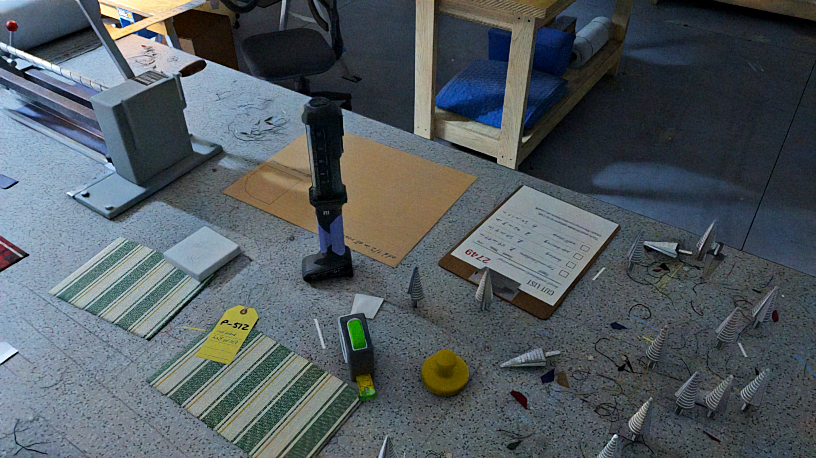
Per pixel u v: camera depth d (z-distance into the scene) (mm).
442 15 4401
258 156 1451
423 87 2810
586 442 896
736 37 4129
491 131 2823
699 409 938
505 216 1279
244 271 1161
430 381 954
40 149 1471
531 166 2985
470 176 1391
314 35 3144
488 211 1298
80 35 1967
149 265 1170
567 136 3190
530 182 1376
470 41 4069
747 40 4093
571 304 1100
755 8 4212
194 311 1085
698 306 1097
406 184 1367
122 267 1166
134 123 1248
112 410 934
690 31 4201
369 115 3345
